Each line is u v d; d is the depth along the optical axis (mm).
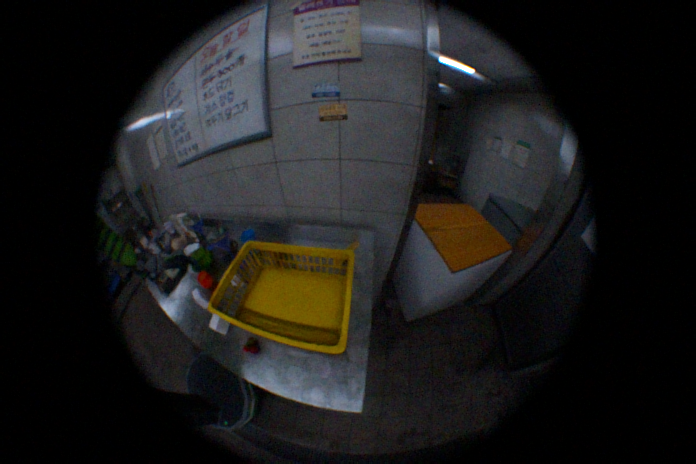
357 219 620
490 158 1727
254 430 299
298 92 323
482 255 652
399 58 217
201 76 199
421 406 512
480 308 1053
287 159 484
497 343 708
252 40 155
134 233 1212
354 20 135
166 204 768
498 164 1552
